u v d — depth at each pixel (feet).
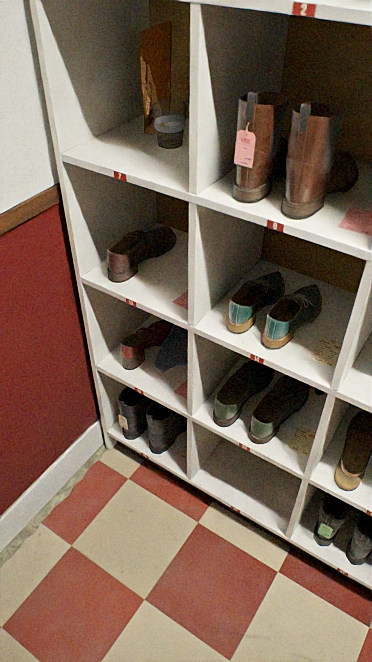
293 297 3.843
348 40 3.238
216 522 5.555
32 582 5.057
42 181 3.867
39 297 4.339
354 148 3.621
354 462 4.303
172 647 4.629
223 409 4.497
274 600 4.944
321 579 5.094
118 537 5.420
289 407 4.620
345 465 4.281
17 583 5.047
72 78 3.521
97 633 4.712
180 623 4.785
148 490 5.843
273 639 4.681
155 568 5.176
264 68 3.338
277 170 3.274
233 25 2.831
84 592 4.991
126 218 4.703
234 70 3.028
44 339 4.610
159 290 4.325
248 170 2.999
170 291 4.315
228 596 4.973
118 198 4.488
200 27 2.583
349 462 4.303
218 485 5.459
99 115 3.889
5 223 3.669
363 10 2.118
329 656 4.570
